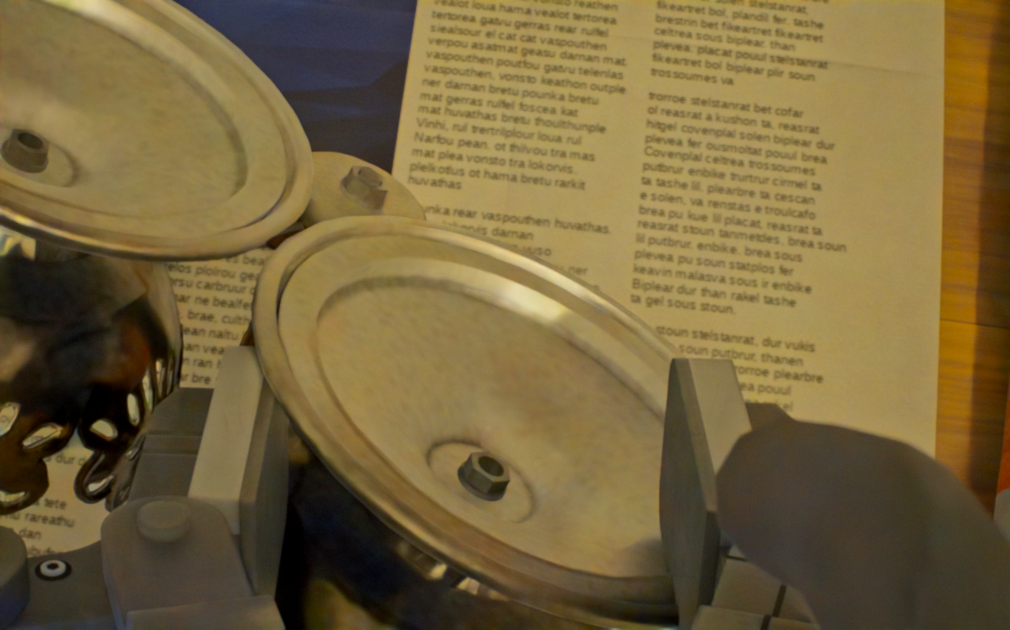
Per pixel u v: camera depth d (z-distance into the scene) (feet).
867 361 1.228
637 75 1.300
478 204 1.265
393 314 0.781
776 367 1.226
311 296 0.735
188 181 0.789
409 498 0.662
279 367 0.681
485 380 0.792
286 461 0.739
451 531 0.659
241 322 1.234
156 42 0.853
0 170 0.740
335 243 0.778
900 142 1.285
